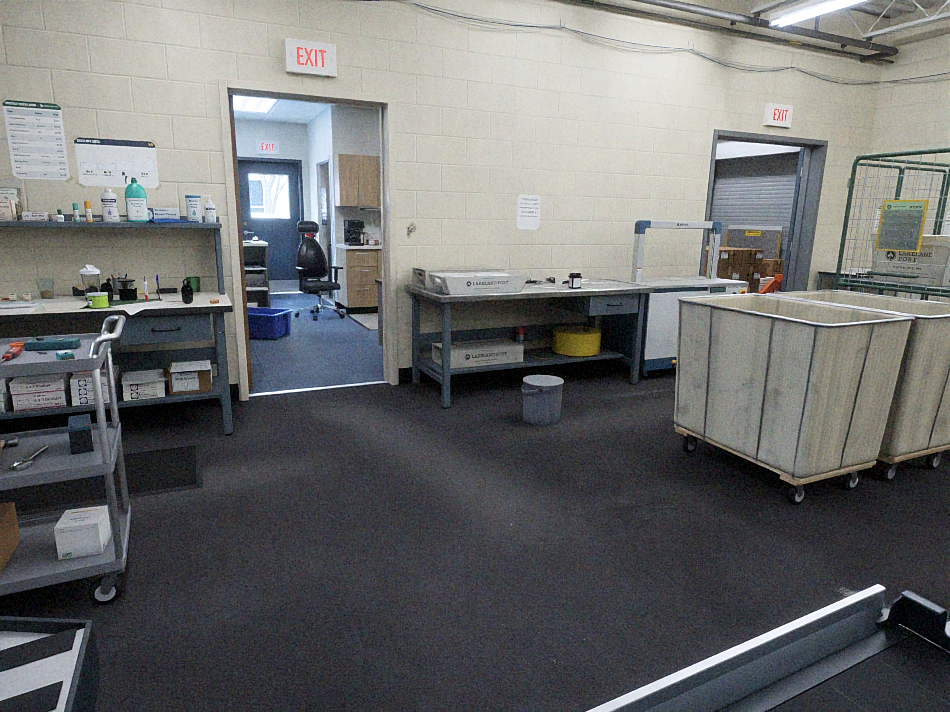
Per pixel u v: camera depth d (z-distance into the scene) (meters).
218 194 3.943
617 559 2.370
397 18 4.180
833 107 6.146
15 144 3.448
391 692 1.691
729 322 3.004
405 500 2.828
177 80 3.713
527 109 4.733
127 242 3.784
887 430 3.026
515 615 2.026
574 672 1.777
